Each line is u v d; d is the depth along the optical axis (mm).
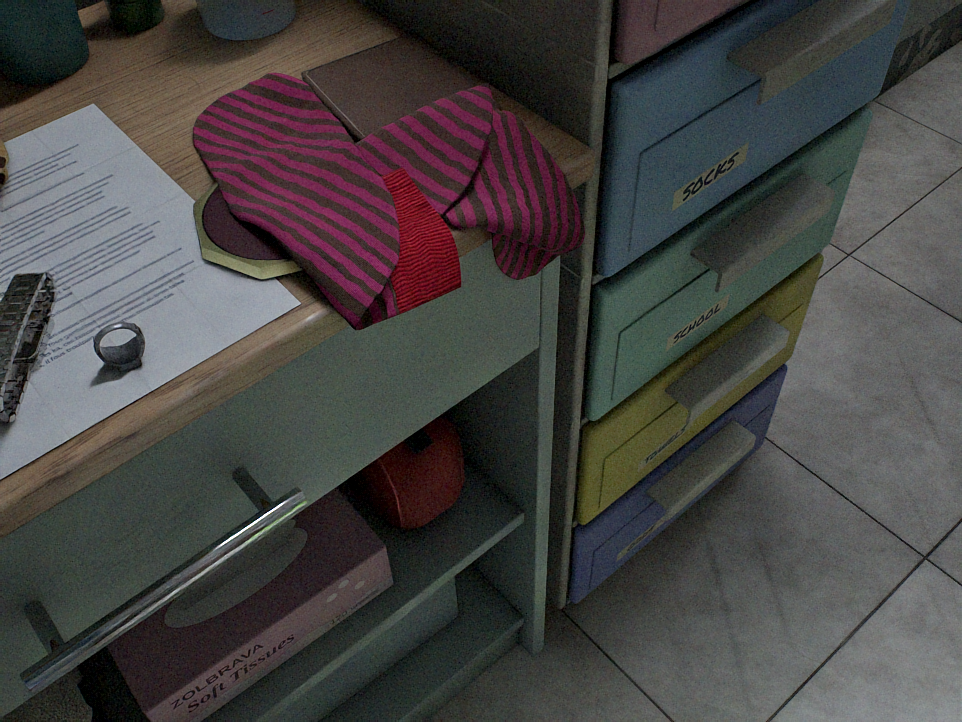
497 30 637
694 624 1175
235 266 524
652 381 906
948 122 1807
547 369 745
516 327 673
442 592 1029
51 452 452
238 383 492
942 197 1669
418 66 622
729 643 1157
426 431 838
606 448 910
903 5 781
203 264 532
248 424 539
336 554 819
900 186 1693
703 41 625
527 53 624
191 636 775
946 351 1443
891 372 1420
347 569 809
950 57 1946
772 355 970
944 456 1321
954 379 1407
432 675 1055
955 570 1209
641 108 614
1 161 564
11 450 453
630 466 976
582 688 1128
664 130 648
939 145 1763
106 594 542
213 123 615
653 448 990
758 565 1223
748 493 1294
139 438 467
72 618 535
